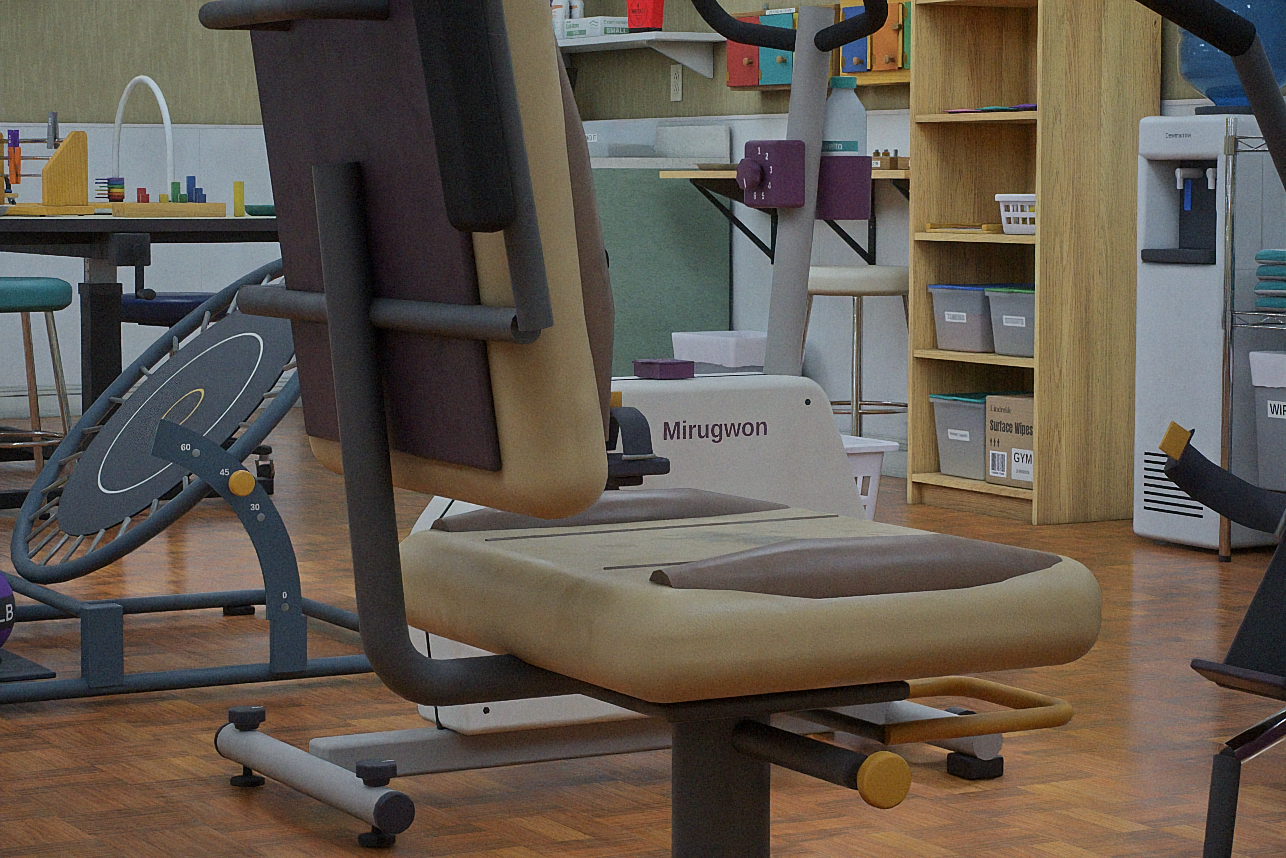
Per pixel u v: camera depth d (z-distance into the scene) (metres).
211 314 5.581
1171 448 3.009
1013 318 7.385
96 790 4.121
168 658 5.253
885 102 8.462
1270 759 4.344
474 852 3.743
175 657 5.264
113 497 5.167
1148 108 7.345
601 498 2.528
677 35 9.090
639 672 2.114
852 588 2.184
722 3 9.226
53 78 10.507
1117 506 7.385
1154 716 4.691
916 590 2.212
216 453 4.823
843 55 8.412
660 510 2.547
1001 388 7.854
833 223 8.457
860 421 8.358
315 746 3.976
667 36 9.074
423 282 2.139
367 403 2.211
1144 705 4.788
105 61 10.594
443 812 3.979
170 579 6.286
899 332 8.431
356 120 2.191
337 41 2.195
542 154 2.052
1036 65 7.786
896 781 2.193
